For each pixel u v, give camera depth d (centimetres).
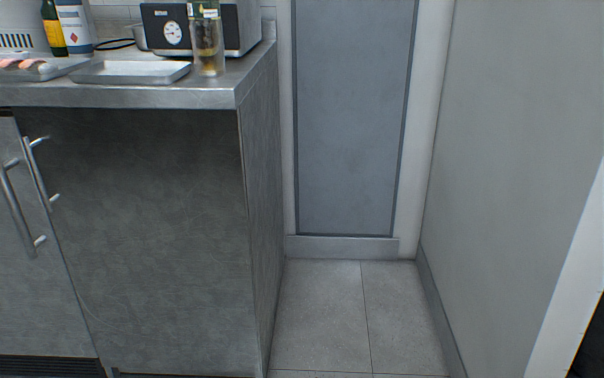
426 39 136.8
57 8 97.1
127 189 88.9
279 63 142.5
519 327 84.6
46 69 82.8
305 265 175.8
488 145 102.1
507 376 89.6
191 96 76.5
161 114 80.5
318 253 179.3
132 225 93.3
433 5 131.9
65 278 104.0
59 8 96.8
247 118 89.1
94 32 126.3
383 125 149.4
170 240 94.9
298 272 171.5
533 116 80.3
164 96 76.8
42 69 82.3
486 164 103.2
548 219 74.3
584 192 64.2
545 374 82.1
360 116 148.2
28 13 106.4
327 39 136.2
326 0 130.7
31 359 121.0
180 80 81.5
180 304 104.2
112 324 108.6
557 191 71.6
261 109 108.3
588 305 73.3
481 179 106.3
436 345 137.7
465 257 117.3
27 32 108.6
